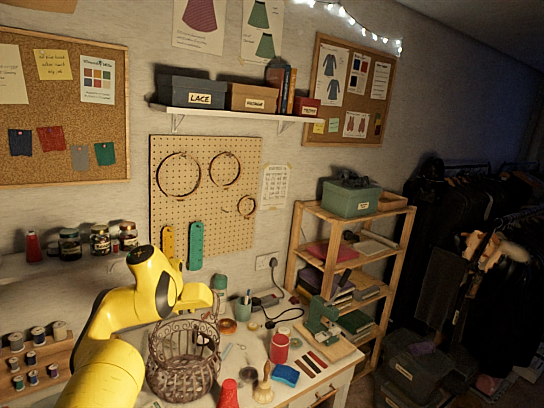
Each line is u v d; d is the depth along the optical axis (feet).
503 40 7.866
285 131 5.499
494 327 6.001
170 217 4.652
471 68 8.465
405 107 7.269
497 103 10.014
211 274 5.486
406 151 7.813
